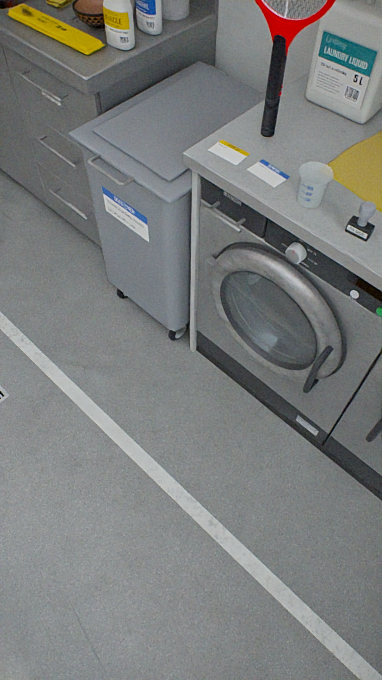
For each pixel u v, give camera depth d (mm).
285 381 1618
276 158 1181
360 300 1132
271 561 1572
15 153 2152
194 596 1515
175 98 1531
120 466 1730
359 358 1272
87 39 1479
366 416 1413
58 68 1467
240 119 1262
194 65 1653
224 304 1515
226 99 1532
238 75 1735
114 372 1927
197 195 1319
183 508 1656
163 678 1400
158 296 1747
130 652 1434
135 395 1876
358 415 1439
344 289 1146
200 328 1818
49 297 2116
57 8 1632
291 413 1733
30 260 2225
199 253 1502
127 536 1606
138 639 1452
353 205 1099
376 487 1633
